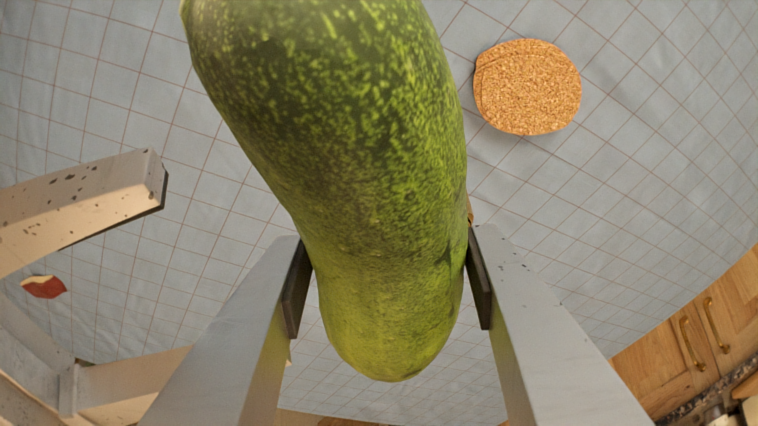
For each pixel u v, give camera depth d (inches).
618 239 24.65
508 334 3.69
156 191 3.82
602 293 28.50
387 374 6.24
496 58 16.07
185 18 2.51
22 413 5.21
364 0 2.31
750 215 24.24
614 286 28.06
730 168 21.14
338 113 2.55
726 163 20.86
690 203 22.95
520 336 3.64
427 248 3.94
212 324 4.03
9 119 15.86
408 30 2.57
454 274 4.76
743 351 30.82
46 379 6.00
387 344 5.34
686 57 16.35
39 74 14.74
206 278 24.51
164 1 13.81
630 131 19.22
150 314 26.75
